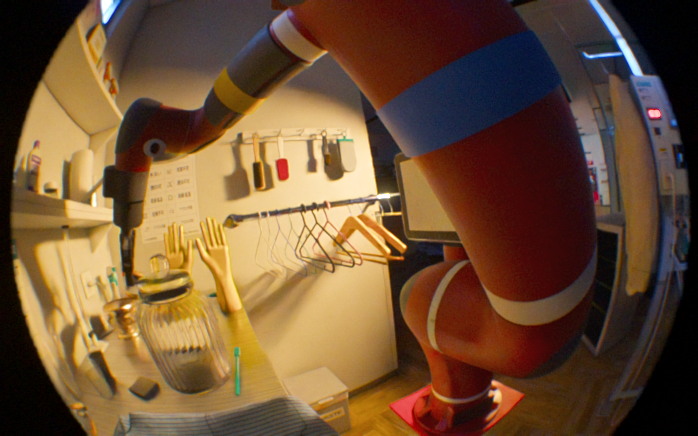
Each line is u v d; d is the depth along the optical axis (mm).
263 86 299
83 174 359
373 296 1348
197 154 920
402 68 85
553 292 102
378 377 1360
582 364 741
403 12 68
